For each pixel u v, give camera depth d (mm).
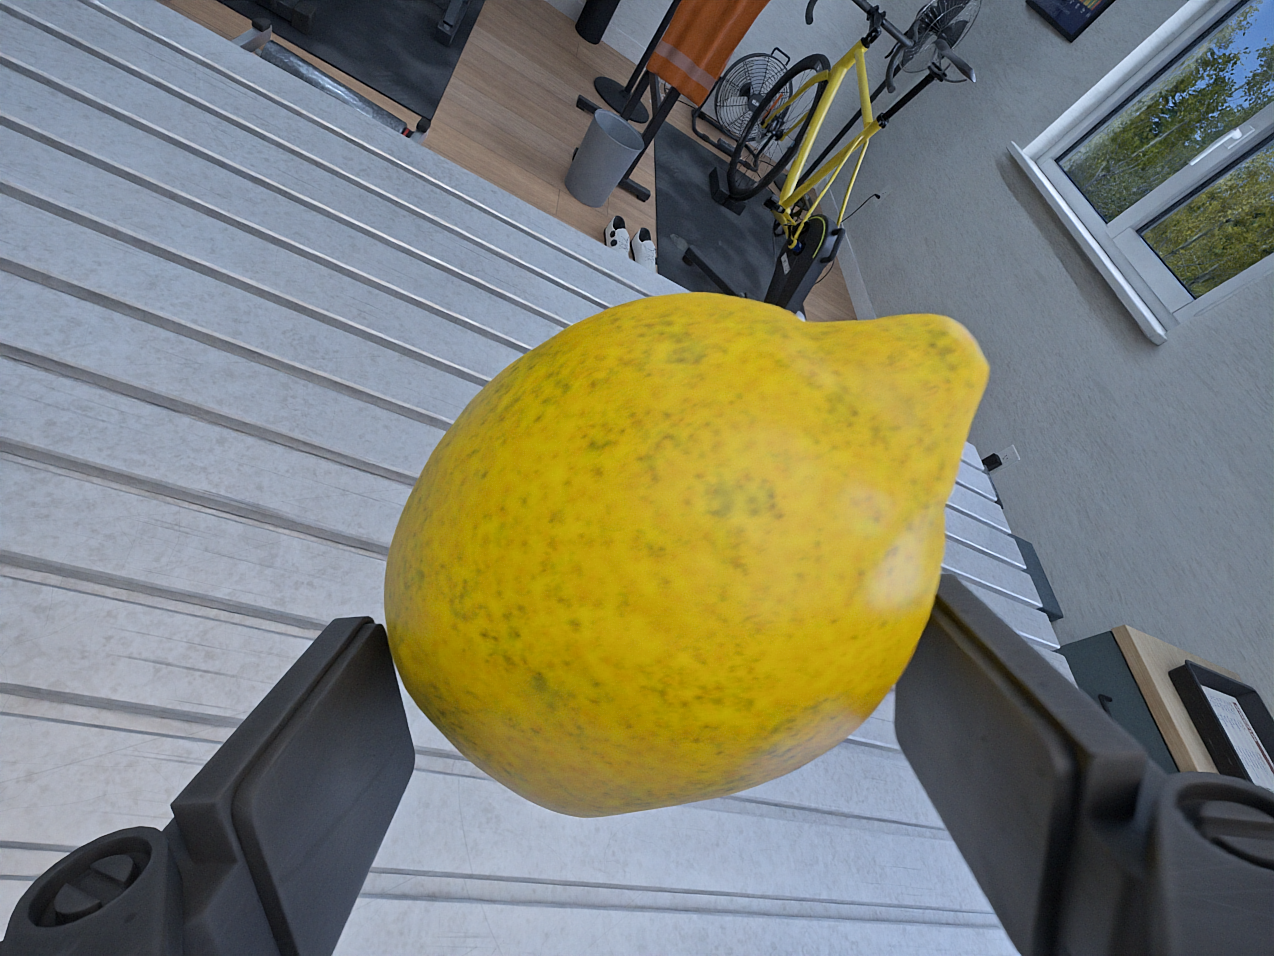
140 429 299
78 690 239
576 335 77
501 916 273
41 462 282
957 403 71
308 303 389
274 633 284
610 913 297
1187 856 50
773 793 381
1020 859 68
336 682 85
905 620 71
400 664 84
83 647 246
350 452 351
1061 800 61
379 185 483
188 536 286
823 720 71
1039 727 64
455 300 460
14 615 240
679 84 2179
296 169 445
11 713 227
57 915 58
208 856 66
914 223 3104
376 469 361
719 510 62
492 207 546
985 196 2761
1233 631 1576
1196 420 1794
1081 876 61
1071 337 2202
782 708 66
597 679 66
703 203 2944
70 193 344
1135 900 55
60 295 312
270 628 295
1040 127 2623
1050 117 2595
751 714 66
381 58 2143
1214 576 1644
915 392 70
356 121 509
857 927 363
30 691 233
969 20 3002
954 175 2971
